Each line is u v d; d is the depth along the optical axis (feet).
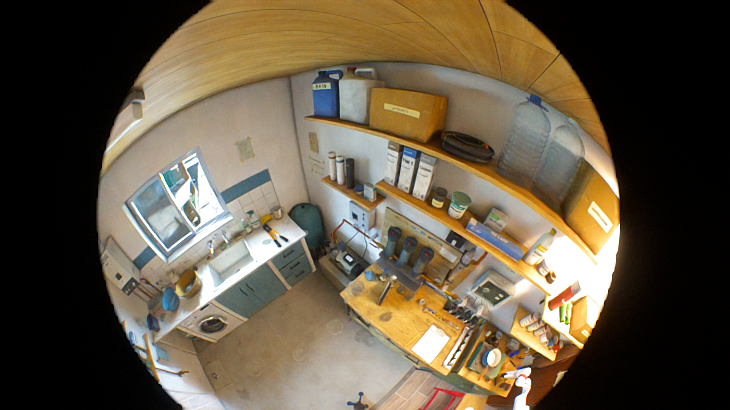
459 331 3.629
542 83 0.507
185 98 1.370
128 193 1.713
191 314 3.284
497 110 1.610
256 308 5.913
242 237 5.833
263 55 1.050
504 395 1.543
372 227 5.283
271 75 2.997
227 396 2.793
